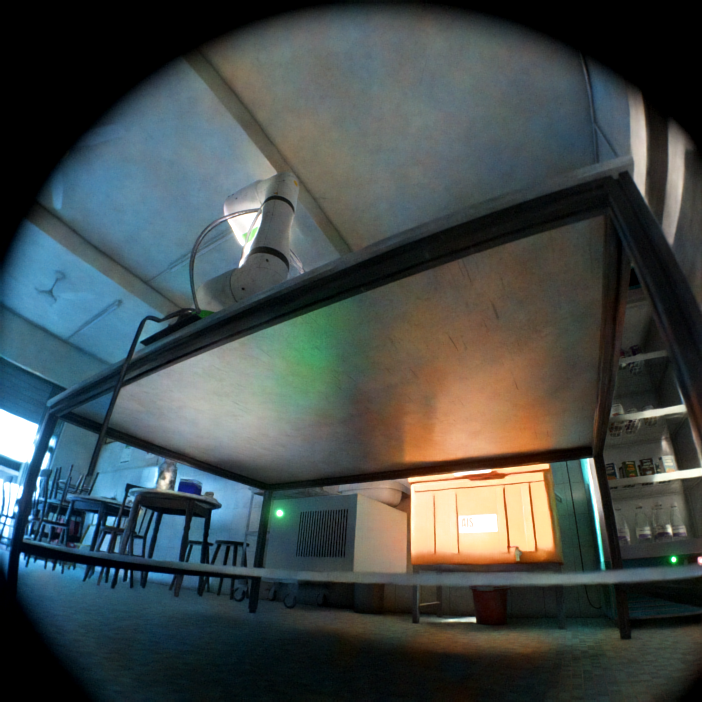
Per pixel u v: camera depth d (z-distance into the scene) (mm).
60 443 4899
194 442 1558
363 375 998
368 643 1226
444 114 2459
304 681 728
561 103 2295
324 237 3251
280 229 1024
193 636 1099
